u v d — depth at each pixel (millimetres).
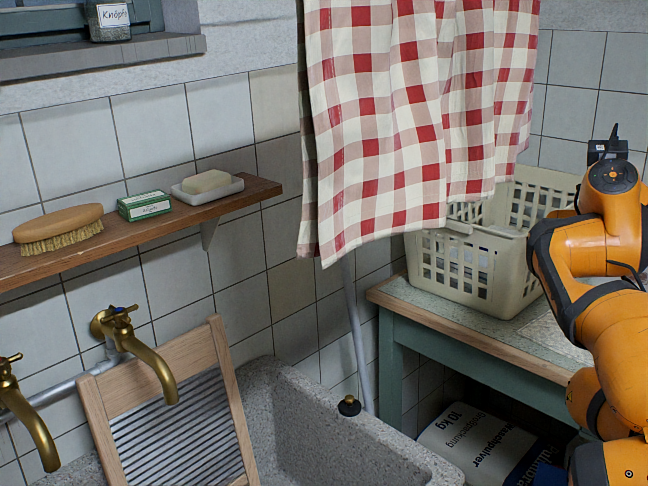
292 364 1563
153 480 1198
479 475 1827
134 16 1123
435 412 2204
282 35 1252
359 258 1639
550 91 1739
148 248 1166
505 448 1894
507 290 1423
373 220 627
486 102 700
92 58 973
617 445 675
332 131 560
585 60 1642
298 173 1392
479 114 705
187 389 1228
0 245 971
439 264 1641
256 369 1407
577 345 805
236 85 1206
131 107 1063
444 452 1906
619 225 903
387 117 594
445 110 714
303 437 1390
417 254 1583
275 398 1427
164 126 1119
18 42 1018
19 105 934
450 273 1528
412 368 2001
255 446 1466
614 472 651
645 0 1493
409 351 1957
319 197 572
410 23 596
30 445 1104
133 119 1072
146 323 1210
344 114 566
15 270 882
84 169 1034
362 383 1581
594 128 1683
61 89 972
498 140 805
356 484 1292
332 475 1351
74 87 985
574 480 674
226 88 1191
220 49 1158
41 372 1081
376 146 599
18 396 914
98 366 1112
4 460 1077
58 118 981
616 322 723
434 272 1566
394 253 1748
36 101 950
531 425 2190
